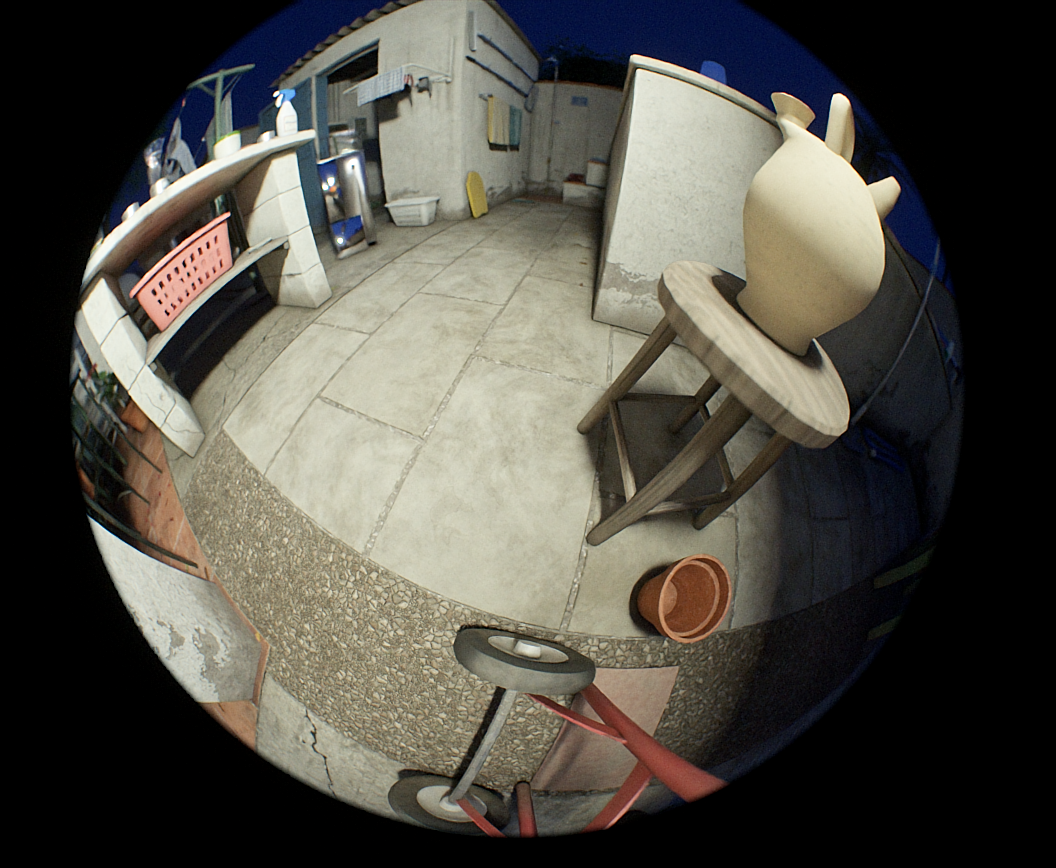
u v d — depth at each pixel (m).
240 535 0.319
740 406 0.177
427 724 0.160
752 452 0.549
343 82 1.106
